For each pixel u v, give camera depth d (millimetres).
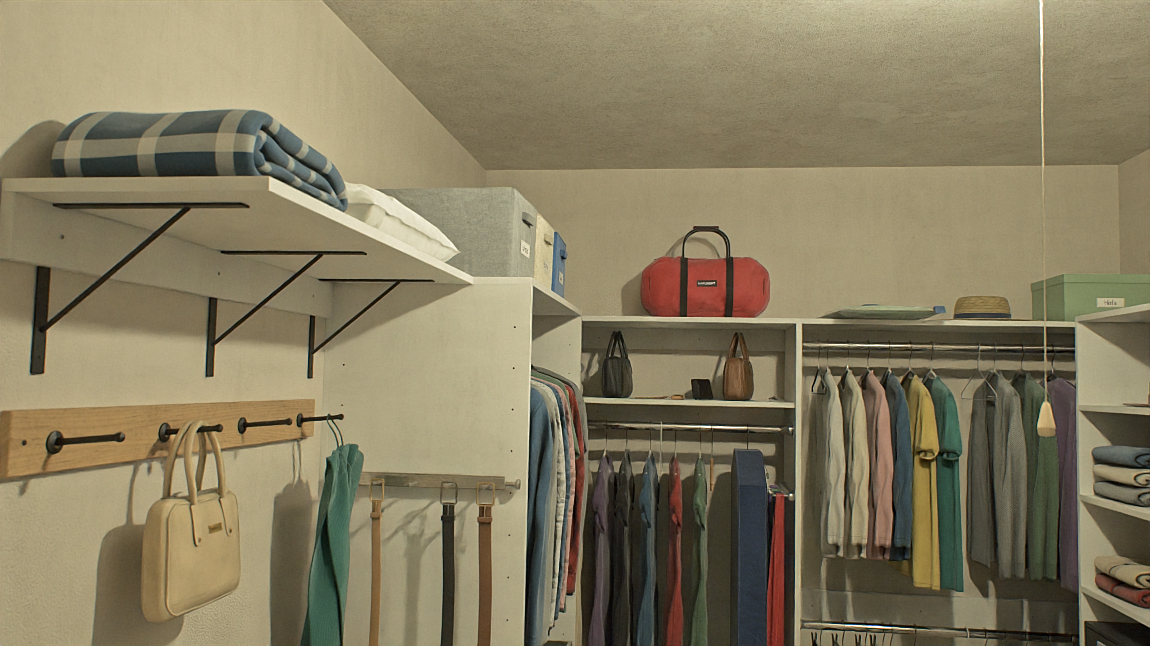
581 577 3312
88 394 1299
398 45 2363
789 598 3258
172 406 1479
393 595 2069
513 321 2077
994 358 3156
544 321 3024
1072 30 2171
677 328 3586
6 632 1149
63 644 1254
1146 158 3222
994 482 3042
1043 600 3363
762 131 3088
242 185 1090
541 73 2554
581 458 2674
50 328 1221
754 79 2566
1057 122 2913
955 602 3387
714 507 3539
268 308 1847
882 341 3483
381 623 2068
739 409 3534
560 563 2361
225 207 1180
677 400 3228
